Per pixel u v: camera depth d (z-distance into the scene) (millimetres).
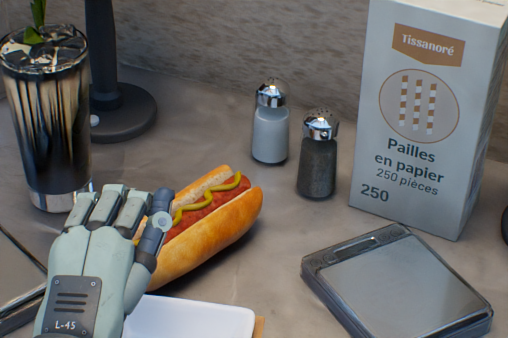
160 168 914
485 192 893
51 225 843
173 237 773
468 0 738
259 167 918
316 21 934
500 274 803
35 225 843
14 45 794
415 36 743
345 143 953
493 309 769
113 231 600
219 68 1018
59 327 574
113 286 588
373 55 772
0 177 898
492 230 849
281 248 824
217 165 919
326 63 957
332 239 835
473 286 790
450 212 819
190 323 700
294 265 807
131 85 1009
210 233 782
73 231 605
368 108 803
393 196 841
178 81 1042
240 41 987
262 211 864
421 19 733
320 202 876
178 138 954
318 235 839
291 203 874
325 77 967
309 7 929
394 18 744
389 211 852
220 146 945
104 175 903
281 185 896
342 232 843
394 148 812
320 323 753
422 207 831
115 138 942
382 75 778
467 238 839
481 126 763
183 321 700
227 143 949
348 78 955
